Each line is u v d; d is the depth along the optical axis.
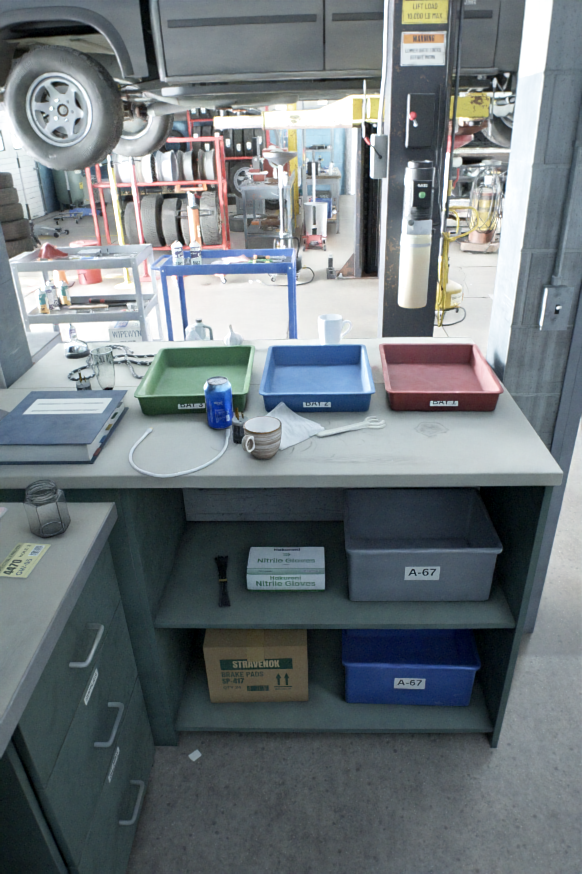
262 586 1.662
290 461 1.353
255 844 1.545
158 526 1.632
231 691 1.821
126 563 1.471
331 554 1.808
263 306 6.035
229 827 1.586
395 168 3.519
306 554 1.708
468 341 2.034
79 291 6.814
